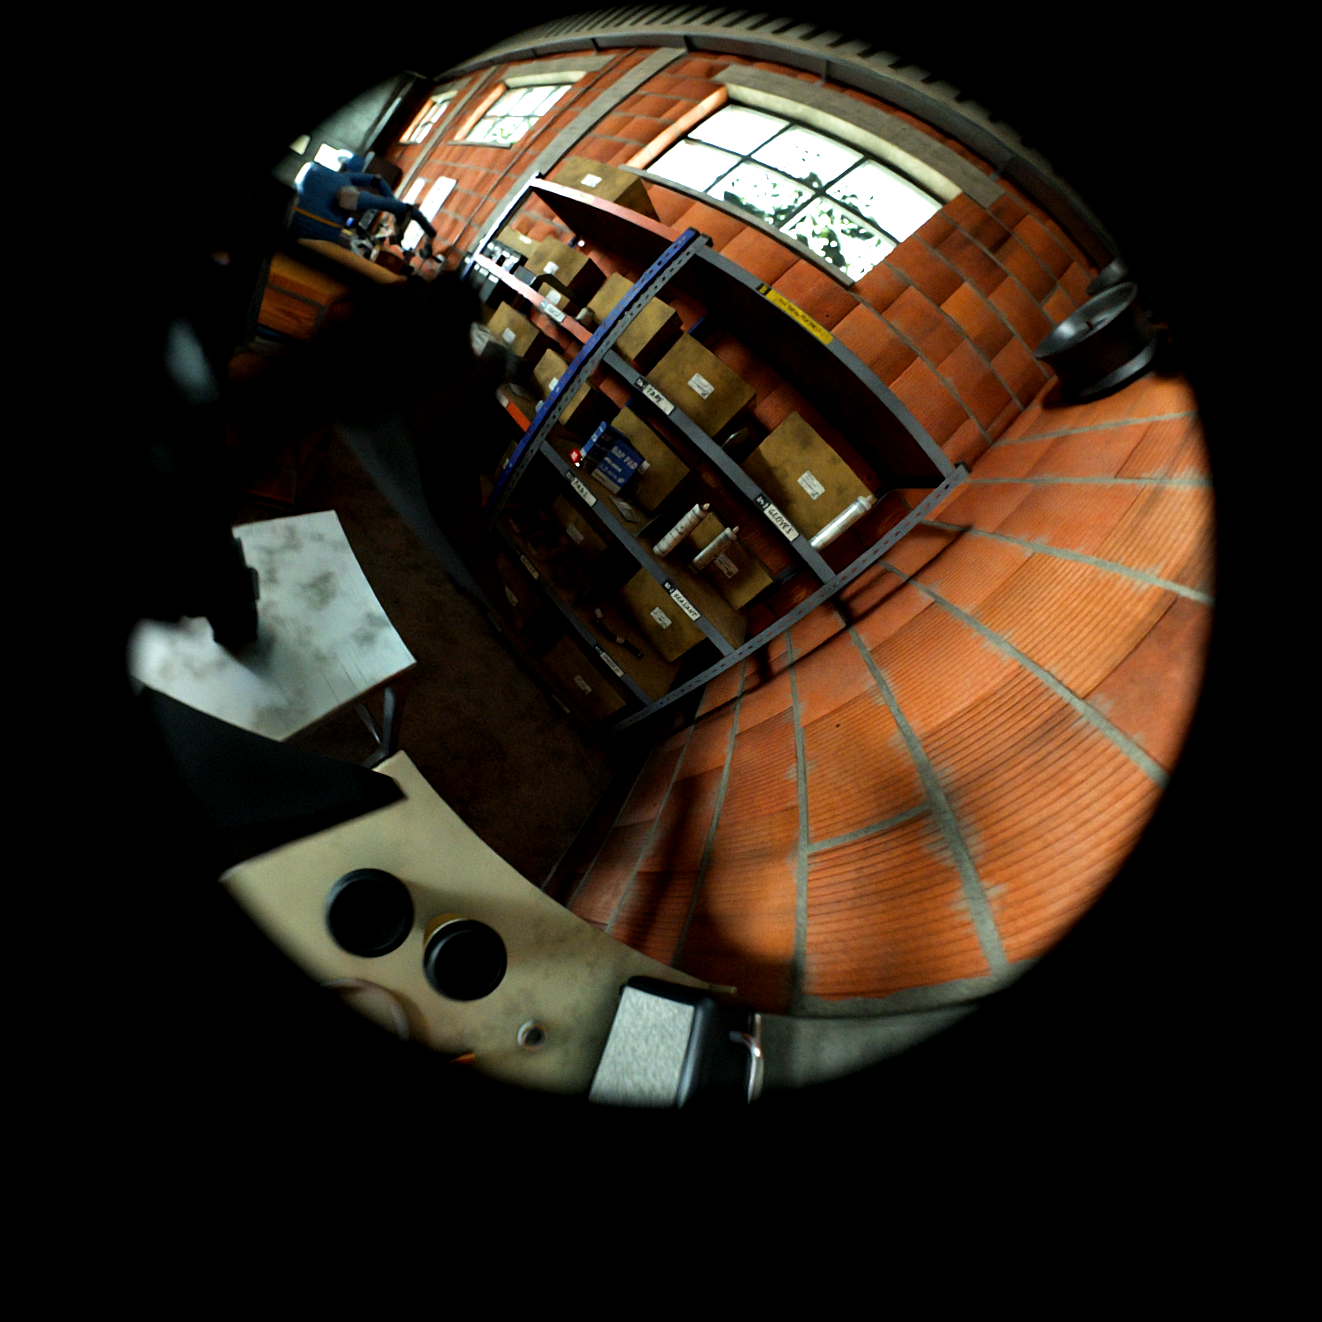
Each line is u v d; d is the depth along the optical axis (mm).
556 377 1124
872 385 588
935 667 463
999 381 721
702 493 1271
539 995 115
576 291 1072
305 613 240
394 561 1101
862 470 1029
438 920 114
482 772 840
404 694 373
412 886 139
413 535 1264
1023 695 260
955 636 471
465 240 1383
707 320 1056
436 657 1006
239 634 151
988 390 752
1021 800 167
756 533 1230
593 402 1160
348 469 1123
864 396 694
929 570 710
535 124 961
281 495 718
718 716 1036
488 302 1250
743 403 909
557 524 1278
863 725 509
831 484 889
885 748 419
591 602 1165
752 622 1322
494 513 1081
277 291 304
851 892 239
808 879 302
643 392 785
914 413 903
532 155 1054
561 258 985
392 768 206
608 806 955
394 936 71
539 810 874
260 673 161
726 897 355
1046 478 454
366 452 52
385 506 1214
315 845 104
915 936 133
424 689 889
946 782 275
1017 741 225
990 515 603
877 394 589
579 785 1059
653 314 1001
